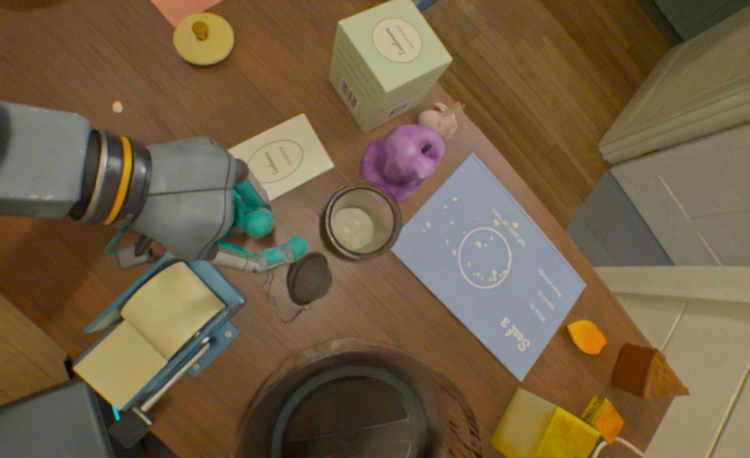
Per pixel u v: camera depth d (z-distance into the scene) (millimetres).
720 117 1229
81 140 166
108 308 292
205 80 435
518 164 1630
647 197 1696
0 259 357
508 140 1631
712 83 1338
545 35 1782
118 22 414
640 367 510
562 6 1847
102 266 382
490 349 491
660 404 571
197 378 396
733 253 1532
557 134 1716
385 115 451
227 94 441
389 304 466
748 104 1146
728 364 560
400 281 473
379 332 458
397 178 401
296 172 440
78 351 366
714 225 1504
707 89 1331
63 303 368
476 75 1628
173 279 319
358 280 459
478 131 529
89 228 383
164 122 417
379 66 363
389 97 384
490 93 1636
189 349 307
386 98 381
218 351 403
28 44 386
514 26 1731
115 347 327
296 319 434
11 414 386
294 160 440
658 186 1602
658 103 1593
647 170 1593
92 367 319
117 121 402
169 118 419
